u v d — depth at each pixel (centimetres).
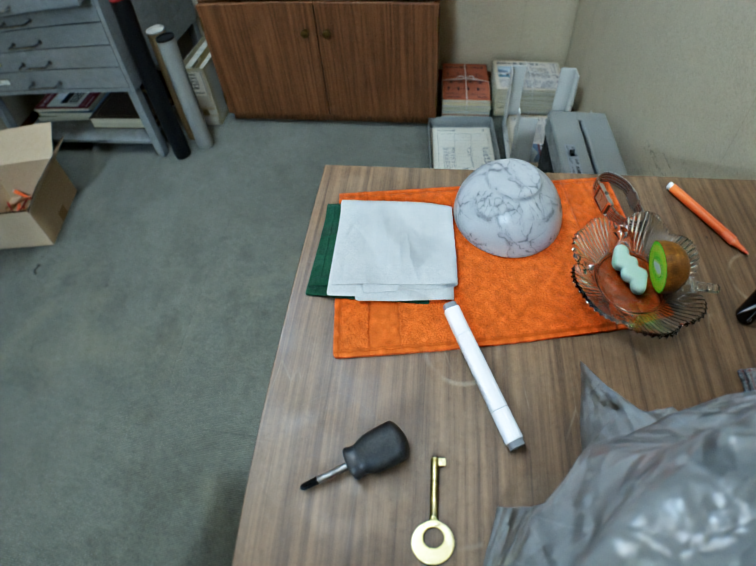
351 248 51.4
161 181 158.1
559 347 44.6
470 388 41.6
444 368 43.0
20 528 75.4
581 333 45.2
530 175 51.7
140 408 102.4
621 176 58.9
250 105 174.6
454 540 32.5
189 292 127.1
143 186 156.1
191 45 193.5
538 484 35.6
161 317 120.9
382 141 175.1
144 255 135.4
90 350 111.8
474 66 195.2
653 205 58.1
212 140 171.7
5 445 88.7
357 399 40.7
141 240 139.4
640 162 118.2
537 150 163.7
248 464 95.7
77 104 167.0
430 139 175.8
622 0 131.0
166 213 147.7
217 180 159.1
